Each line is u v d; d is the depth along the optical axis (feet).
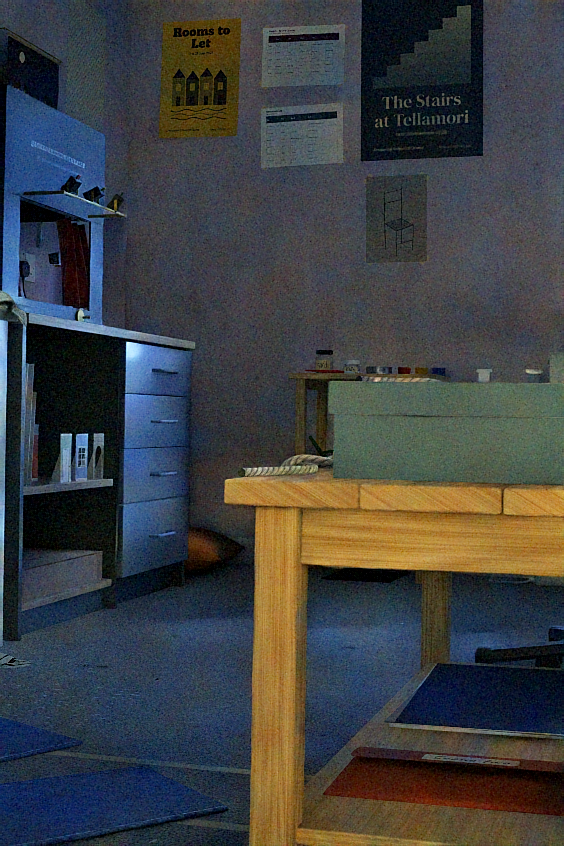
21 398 9.766
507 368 14.468
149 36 15.663
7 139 9.900
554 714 5.276
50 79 13.344
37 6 13.375
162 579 12.870
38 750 6.515
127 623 10.723
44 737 6.764
